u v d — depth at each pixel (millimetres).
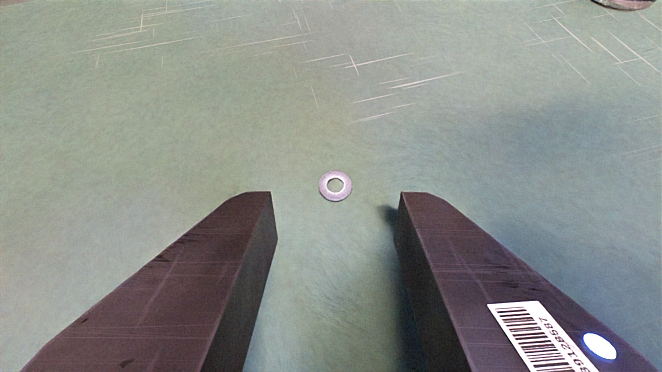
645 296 103
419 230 81
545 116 145
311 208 124
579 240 113
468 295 62
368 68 167
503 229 117
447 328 58
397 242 105
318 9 198
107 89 165
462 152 136
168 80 167
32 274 113
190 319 57
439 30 183
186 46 182
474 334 54
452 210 90
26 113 157
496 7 193
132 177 134
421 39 179
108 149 143
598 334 54
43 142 147
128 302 61
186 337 54
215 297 62
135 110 156
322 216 122
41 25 197
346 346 98
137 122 151
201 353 51
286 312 104
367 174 131
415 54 172
